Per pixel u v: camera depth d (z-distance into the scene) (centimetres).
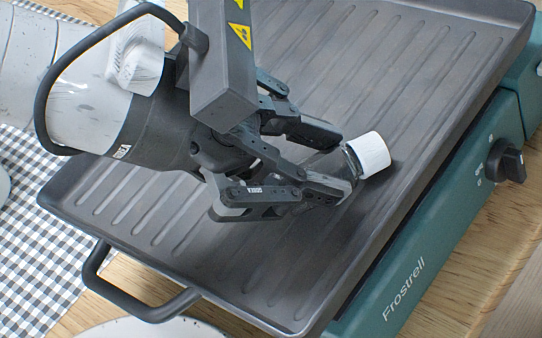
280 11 79.5
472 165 67.4
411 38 71.1
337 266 58.9
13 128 102.2
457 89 65.9
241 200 52.9
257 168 57.3
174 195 68.6
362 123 66.9
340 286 55.6
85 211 70.8
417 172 59.3
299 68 73.3
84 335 75.2
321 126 61.3
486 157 68.9
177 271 63.3
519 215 71.4
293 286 59.1
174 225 66.5
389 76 69.2
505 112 69.2
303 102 70.5
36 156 97.4
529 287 147.6
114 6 112.3
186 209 67.2
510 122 70.5
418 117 65.3
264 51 76.3
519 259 68.9
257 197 53.8
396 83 68.5
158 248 65.5
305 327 54.3
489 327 145.3
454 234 68.7
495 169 68.5
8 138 101.2
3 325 82.5
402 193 58.6
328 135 61.9
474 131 68.4
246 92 46.6
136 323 74.4
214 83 46.3
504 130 70.0
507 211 72.0
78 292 82.0
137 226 67.6
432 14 72.3
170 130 52.2
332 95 69.8
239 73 47.0
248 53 48.9
